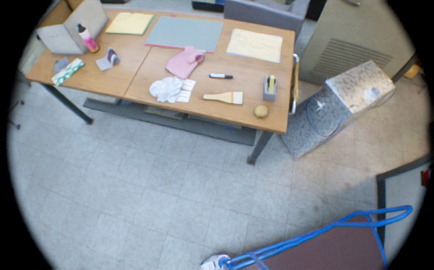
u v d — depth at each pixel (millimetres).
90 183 1569
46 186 1543
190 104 986
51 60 1142
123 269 1303
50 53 1173
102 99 1613
